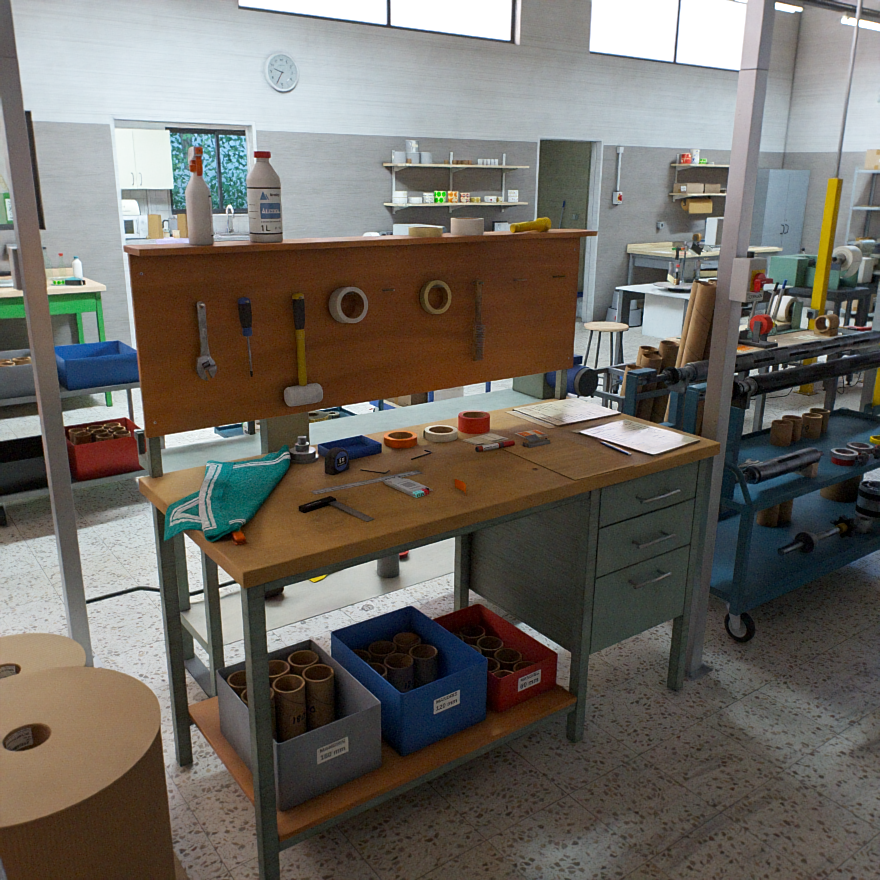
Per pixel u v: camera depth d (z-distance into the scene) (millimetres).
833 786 2492
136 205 10071
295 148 7473
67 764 1419
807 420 3887
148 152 9991
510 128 8793
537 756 2603
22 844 1305
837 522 3724
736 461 3100
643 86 9758
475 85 8414
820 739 2699
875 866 2204
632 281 10337
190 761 2550
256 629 1865
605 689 2947
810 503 4108
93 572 3751
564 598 2652
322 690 2365
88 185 6559
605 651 3182
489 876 2157
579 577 2516
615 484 2473
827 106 11019
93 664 3022
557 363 3086
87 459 4425
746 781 2508
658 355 3742
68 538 2861
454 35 8231
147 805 1476
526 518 2739
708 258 9994
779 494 3208
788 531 3779
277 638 3241
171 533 2048
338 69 7530
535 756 2603
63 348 4624
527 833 2299
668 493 2566
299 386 2428
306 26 7266
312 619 3382
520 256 2860
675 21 9941
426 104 8140
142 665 3053
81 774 1396
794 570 3405
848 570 3865
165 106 6751
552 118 9087
